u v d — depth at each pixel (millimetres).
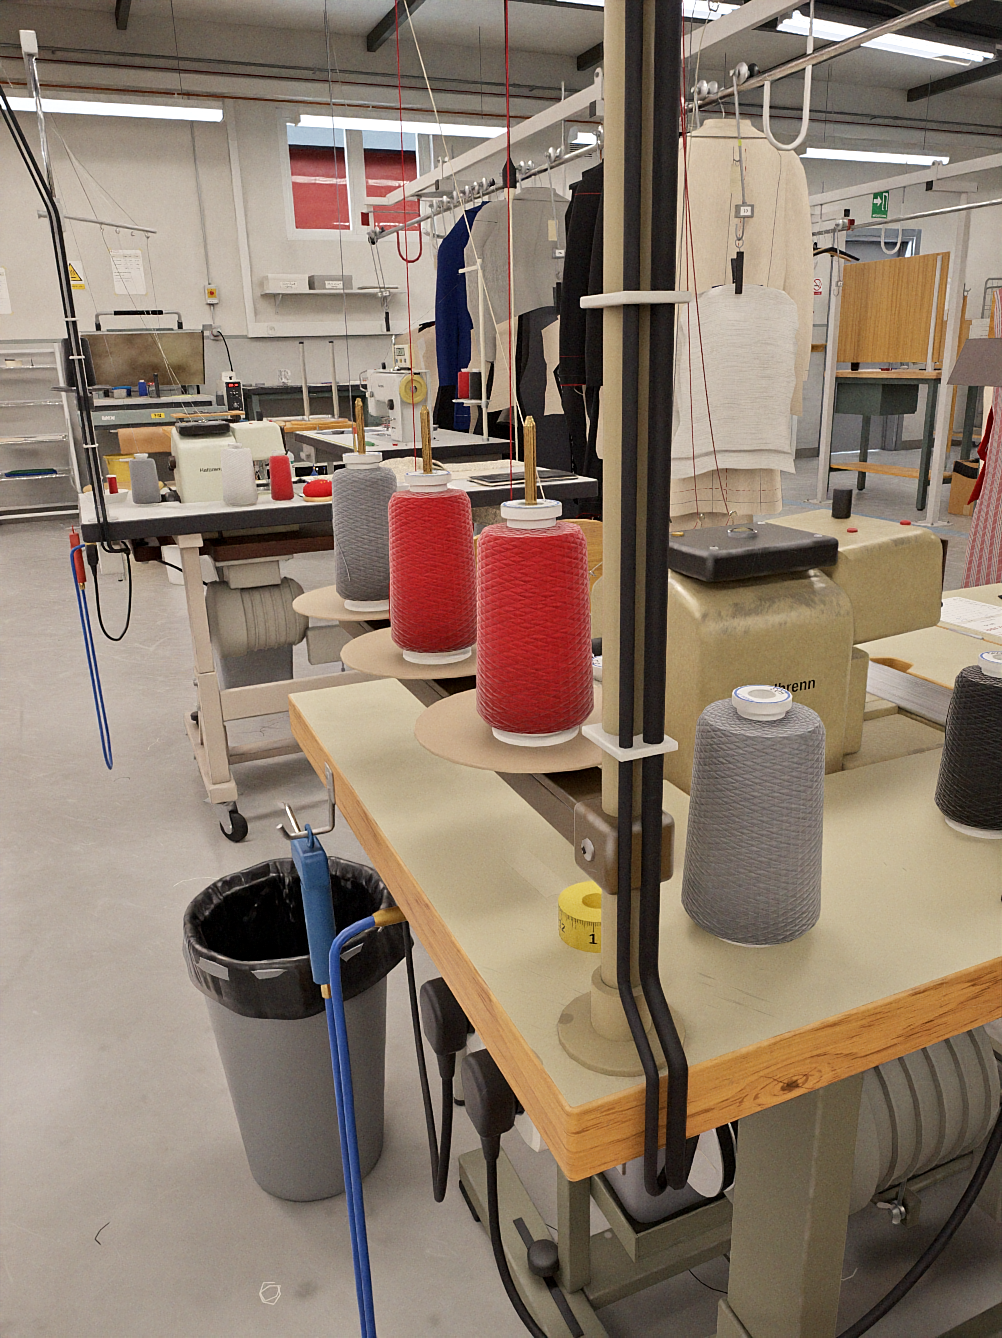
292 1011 1151
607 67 328
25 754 2866
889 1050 486
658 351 343
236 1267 1222
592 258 2878
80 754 2854
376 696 919
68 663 3733
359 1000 1229
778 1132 613
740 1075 446
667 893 572
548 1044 450
